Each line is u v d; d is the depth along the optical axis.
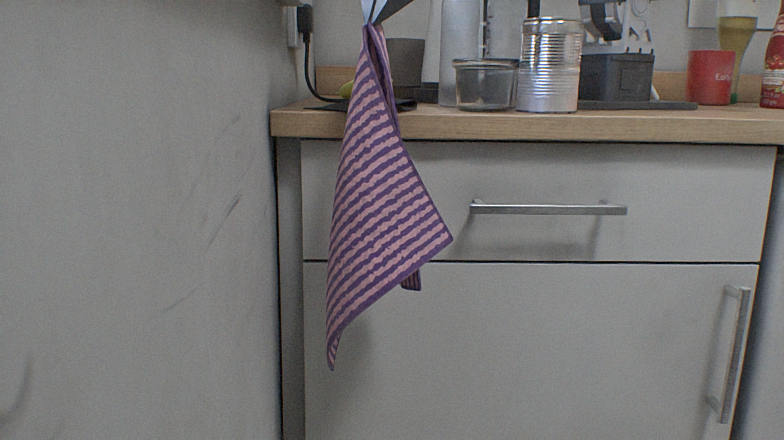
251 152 0.608
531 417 0.814
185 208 0.396
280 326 0.815
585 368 0.801
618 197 0.750
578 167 0.739
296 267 0.775
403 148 0.596
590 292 0.777
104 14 0.273
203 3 0.435
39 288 0.221
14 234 0.205
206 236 0.446
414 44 1.127
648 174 0.744
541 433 0.820
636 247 0.765
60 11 0.233
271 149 0.728
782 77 0.996
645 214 0.756
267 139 0.700
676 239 0.765
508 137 0.707
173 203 0.372
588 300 0.779
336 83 1.255
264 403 0.700
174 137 0.373
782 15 0.996
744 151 0.743
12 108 0.203
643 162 0.741
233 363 0.539
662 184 0.748
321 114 0.693
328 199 0.736
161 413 0.354
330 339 0.636
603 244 0.763
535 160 0.735
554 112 0.725
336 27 1.249
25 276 0.212
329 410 0.800
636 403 0.816
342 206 0.610
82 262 0.255
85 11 0.254
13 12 0.202
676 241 0.766
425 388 0.799
